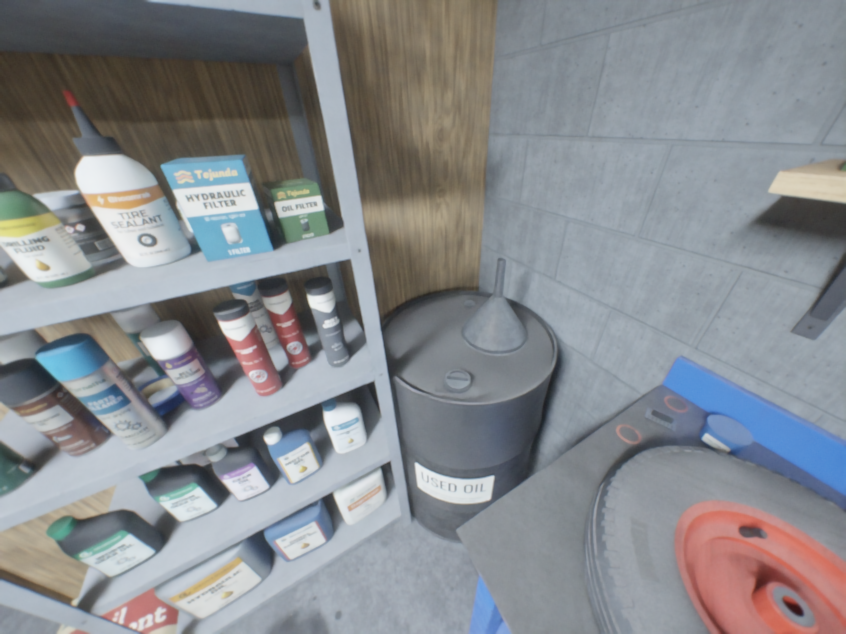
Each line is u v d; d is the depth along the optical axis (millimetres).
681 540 388
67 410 531
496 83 938
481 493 986
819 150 446
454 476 924
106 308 423
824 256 471
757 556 402
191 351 601
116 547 667
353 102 789
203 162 429
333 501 1244
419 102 870
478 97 950
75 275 430
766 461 568
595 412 978
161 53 547
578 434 1078
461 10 813
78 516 943
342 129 462
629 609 330
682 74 554
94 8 334
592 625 391
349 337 861
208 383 644
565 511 505
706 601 366
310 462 869
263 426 1053
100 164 407
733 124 516
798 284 504
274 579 1035
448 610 1045
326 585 1109
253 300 746
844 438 510
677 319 683
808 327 501
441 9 789
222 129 686
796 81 446
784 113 464
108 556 666
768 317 548
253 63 661
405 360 883
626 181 691
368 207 940
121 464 552
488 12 849
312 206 556
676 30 544
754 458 574
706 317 632
